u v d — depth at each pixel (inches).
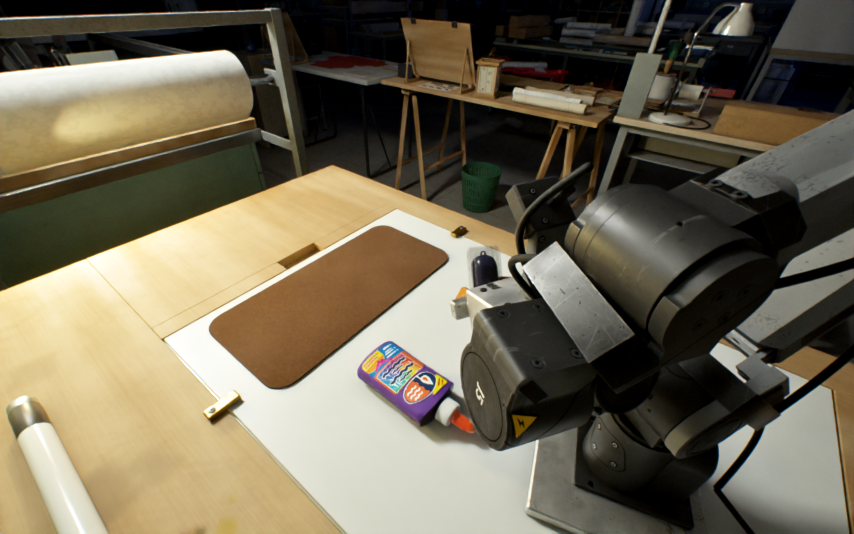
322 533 12.82
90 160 38.75
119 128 29.63
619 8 203.84
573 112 67.51
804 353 19.73
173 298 22.01
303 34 240.19
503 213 99.65
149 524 12.91
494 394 7.42
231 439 15.36
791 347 10.00
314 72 103.30
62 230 39.64
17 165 26.67
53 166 36.70
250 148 52.49
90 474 14.16
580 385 7.30
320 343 19.38
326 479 14.22
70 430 15.51
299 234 27.86
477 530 13.00
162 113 31.35
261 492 13.80
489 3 372.68
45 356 18.48
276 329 20.09
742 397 9.40
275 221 29.28
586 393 7.53
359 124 159.06
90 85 27.64
